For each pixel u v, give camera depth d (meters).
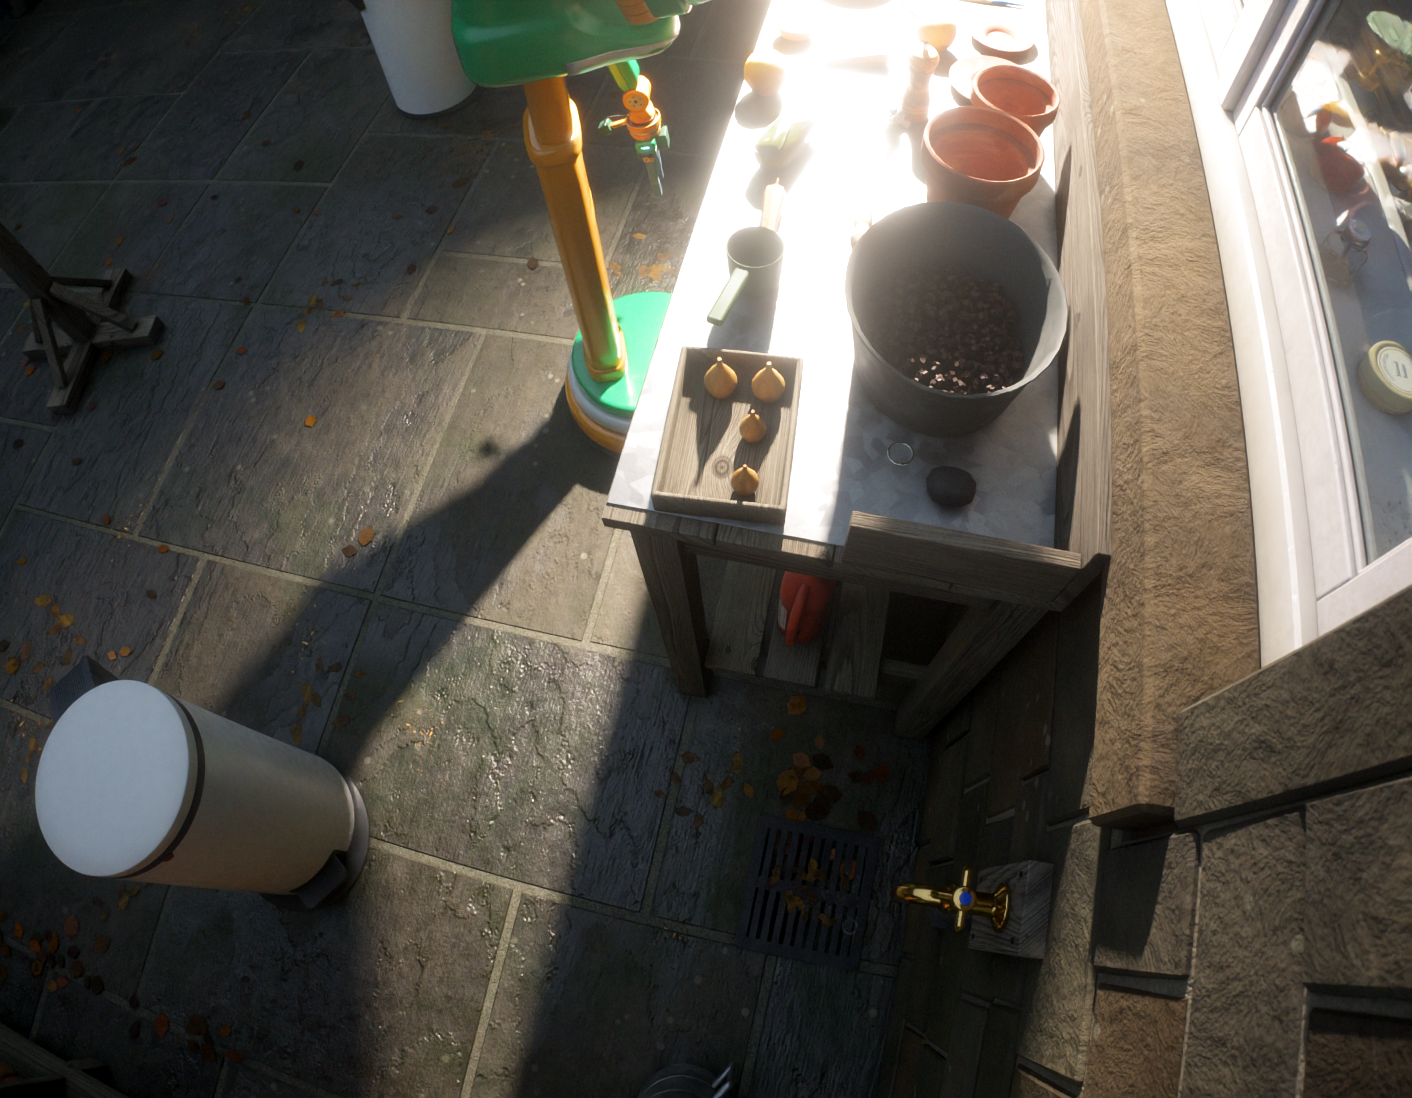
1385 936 0.309
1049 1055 0.670
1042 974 0.745
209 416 2.056
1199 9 0.924
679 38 2.663
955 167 1.065
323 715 1.702
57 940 1.485
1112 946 0.605
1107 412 0.806
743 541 0.905
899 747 1.635
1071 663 0.880
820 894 1.517
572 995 1.456
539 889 1.545
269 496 1.939
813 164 1.153
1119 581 0.707
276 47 2.829
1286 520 0.610
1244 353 0.722
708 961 1.477
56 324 2.257
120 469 2.000
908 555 0.836
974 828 1.153
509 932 1.511
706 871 1.549
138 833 1.020
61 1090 1.257
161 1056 1.394
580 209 1.368
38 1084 1.199
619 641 1.752
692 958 1.481
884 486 0.925
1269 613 0.614
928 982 1.184
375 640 1.771
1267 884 0.424
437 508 1.904
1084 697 0.818
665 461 0.918
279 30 2.887
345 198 2.388
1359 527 0.543
